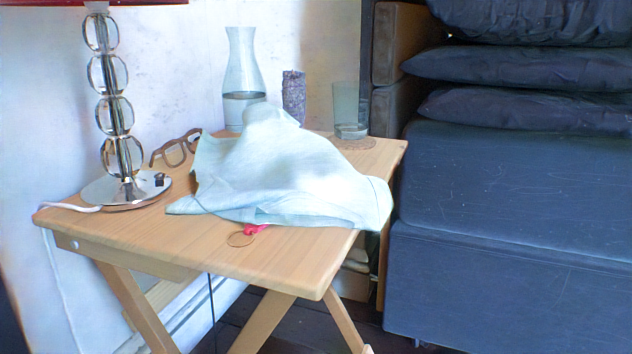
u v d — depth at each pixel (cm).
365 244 115.4
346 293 120.1
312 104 105.7
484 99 68.2
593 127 63.1
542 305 80.6
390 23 73.1
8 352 13.7
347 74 99.5
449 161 78.1
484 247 81.7
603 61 60.3
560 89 66.1
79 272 69.5
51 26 59.0
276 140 58.4
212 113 100.3
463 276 85.0
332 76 101.1
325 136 77.2
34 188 59.9
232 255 39.0
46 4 47.8
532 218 76.0
